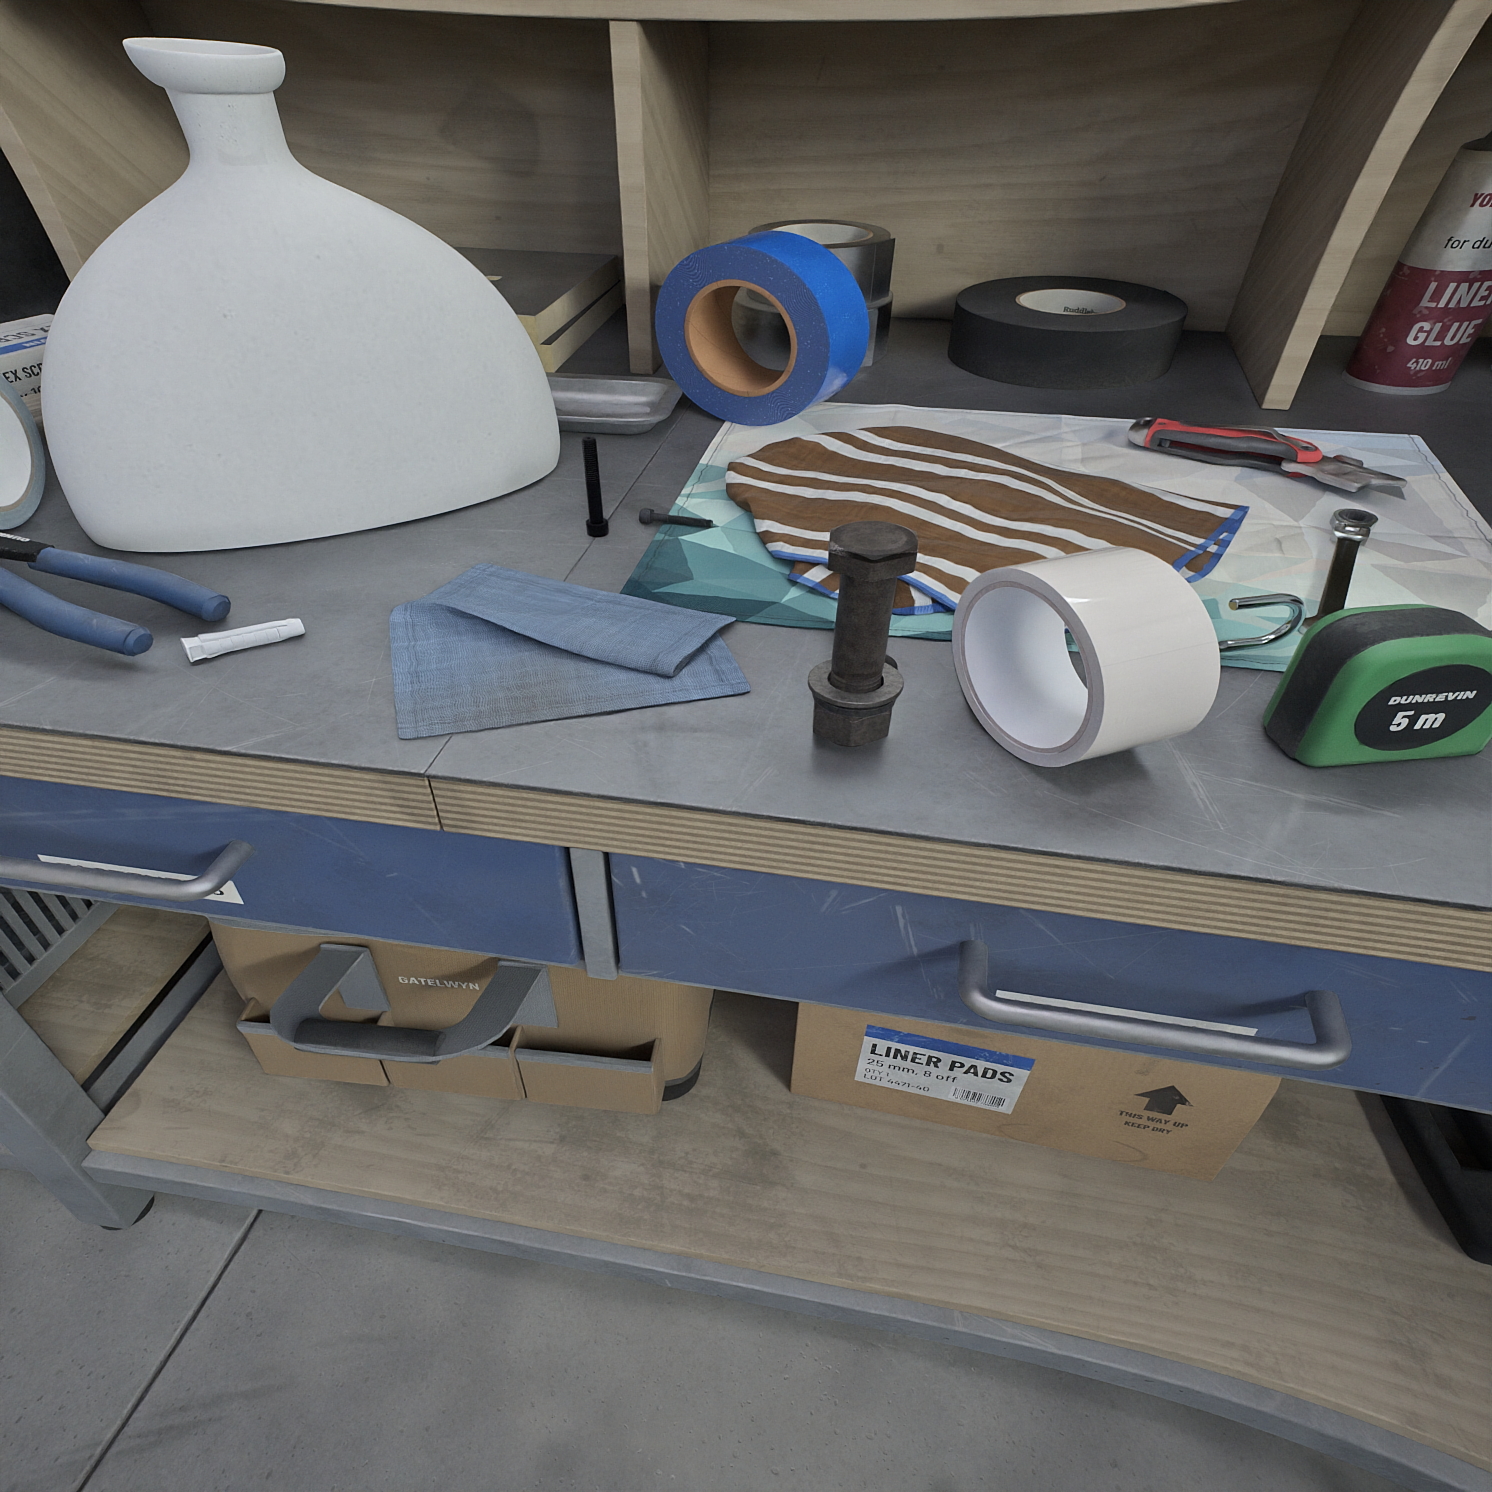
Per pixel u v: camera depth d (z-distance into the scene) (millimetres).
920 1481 927
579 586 571
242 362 542
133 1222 1090
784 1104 1018
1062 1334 873
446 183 964
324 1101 1023
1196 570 575
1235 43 799
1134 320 803
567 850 523
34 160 831
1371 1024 484
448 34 885
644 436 747
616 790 436
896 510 598
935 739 463
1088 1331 859
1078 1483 932
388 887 558
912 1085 959
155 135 937
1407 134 660
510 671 504
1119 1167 968
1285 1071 521
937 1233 919
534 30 871
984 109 848
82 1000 1122
